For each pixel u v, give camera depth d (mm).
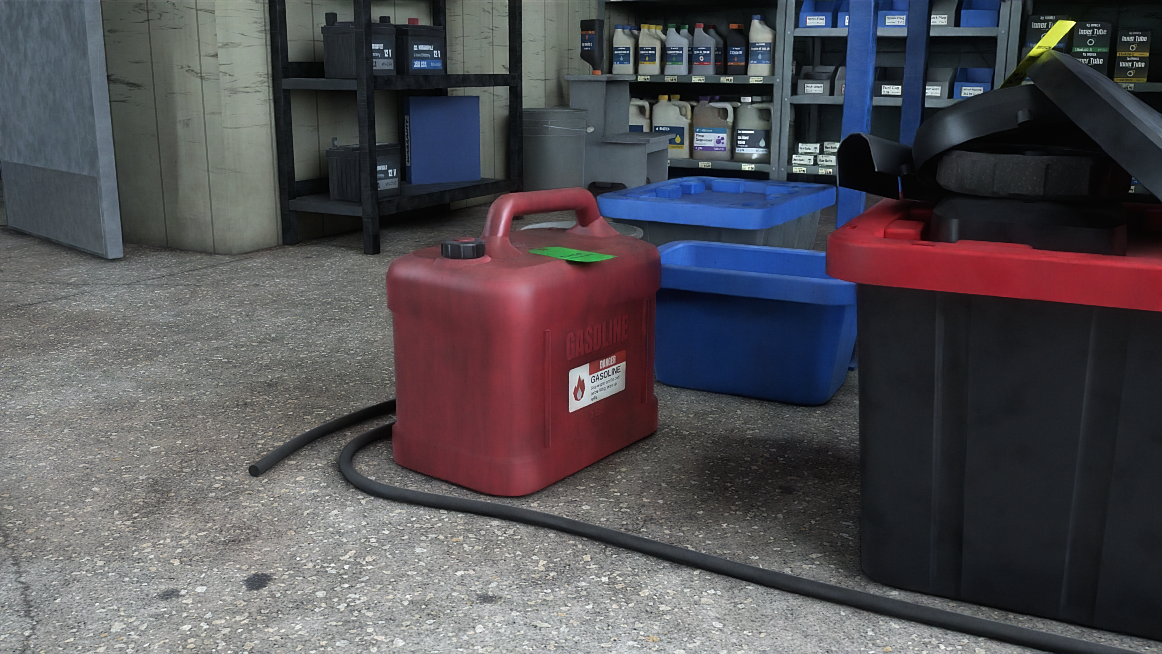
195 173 3013
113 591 1084
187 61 2936
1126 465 957
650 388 1539
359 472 1410
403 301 1353
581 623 1031
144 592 1083
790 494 1345
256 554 1171
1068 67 1024
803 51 4819
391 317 2274
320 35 3219
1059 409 970
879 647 989
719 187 2448
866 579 1121
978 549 1043
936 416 1025
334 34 3007
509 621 1034
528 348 1290
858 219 1131
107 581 1105
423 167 3551
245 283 2618
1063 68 1029
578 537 1220
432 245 3178
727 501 1323
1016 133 1219
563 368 1351
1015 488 1009
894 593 1091
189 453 1473
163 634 1003
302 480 1381
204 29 2879
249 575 1123
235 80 2941
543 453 1339
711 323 1711
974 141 1235
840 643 996
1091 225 979
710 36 4757
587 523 1218
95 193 2857
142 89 3049
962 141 1101
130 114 3096
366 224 3001
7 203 3379
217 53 2874
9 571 1124
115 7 3033
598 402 1430
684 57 4683
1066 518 996
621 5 4985
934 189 1302
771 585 1099
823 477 1401
